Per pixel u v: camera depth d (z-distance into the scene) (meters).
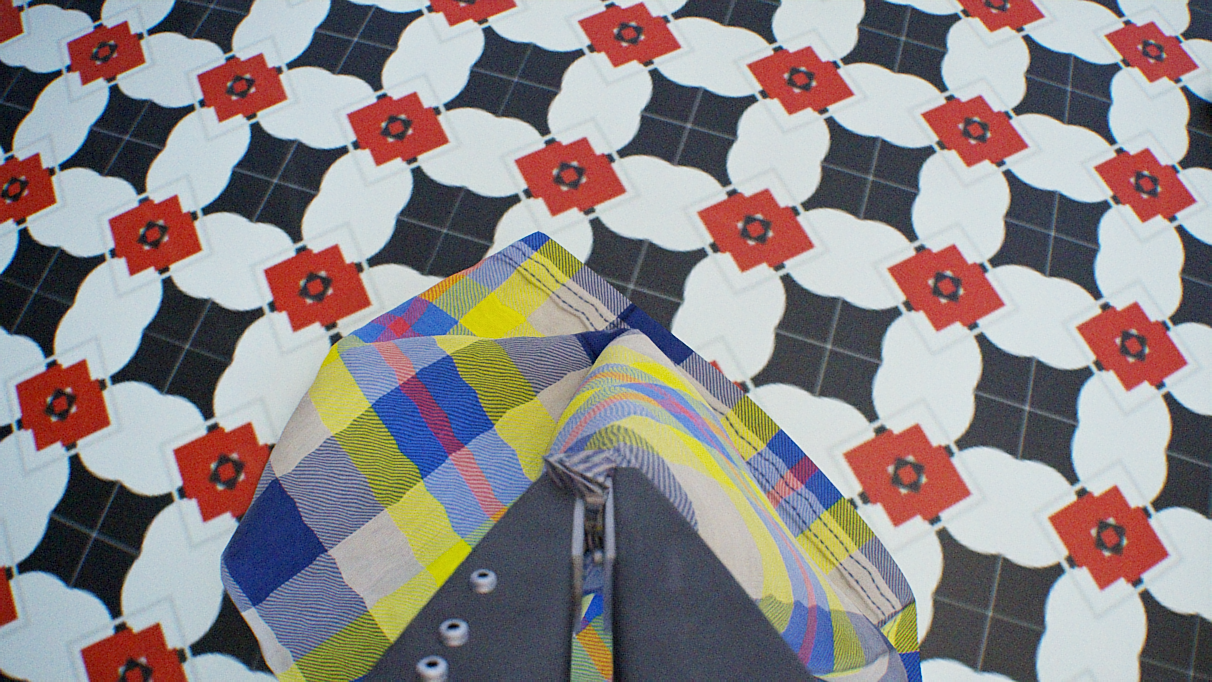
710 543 0.144
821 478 0.311
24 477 0.319
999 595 0.300
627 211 0.359
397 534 0.296
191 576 0.305
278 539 0.292
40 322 0.344
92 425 0.327
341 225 0.358
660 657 0.079
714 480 0.168
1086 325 0.338
